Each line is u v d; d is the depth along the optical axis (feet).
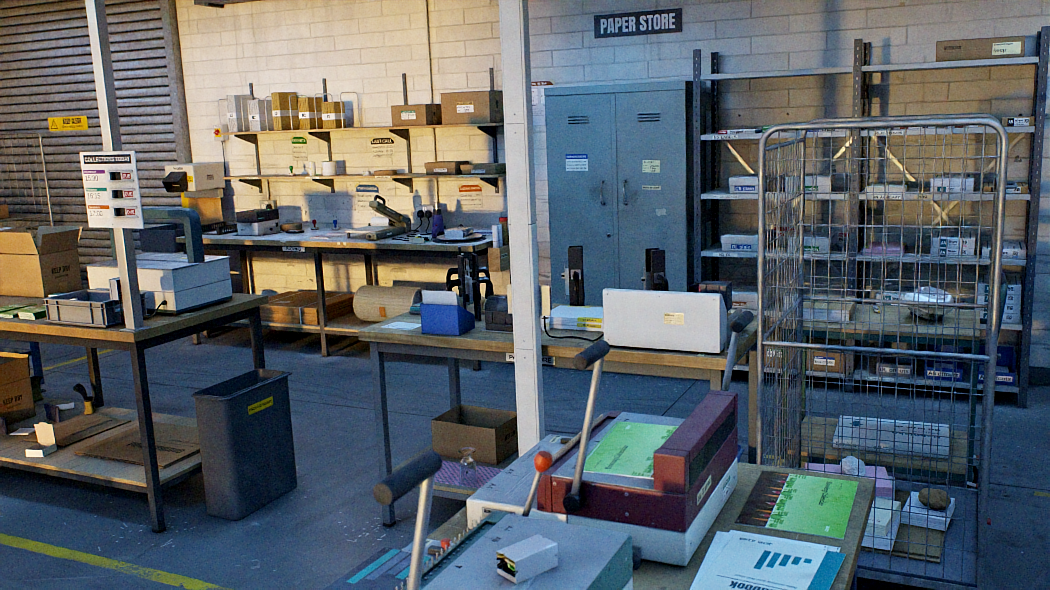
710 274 20.302
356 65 23.158
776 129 9.479
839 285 19.182
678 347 10.577
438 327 11.918
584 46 20.551
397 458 15.461
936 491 10.815
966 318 12.643
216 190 24.940
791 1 18.543
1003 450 14.747
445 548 5.397
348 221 24.161
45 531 13.191
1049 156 17.145
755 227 19.693
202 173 24.547
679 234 18.760
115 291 12.334
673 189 18.638
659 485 5.581
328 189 24.234
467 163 22.033
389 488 3.484
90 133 27.270
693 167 18.911
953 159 17.837
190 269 13.402
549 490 5.916
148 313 13.548
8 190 29.275
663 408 17.468
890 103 18.130
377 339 12.240
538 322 11.021
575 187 19.531
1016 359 18.022
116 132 11.988
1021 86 17.125
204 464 13.312
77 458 13.974
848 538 5.957
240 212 23.191
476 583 4.578
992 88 17.330
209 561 12.085
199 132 25.737
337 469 15.082
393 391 19.246
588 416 5.610
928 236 18.279
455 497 12.316
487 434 13.014
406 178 22.883
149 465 12.791
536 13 20.882
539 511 5.982
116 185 11.991
